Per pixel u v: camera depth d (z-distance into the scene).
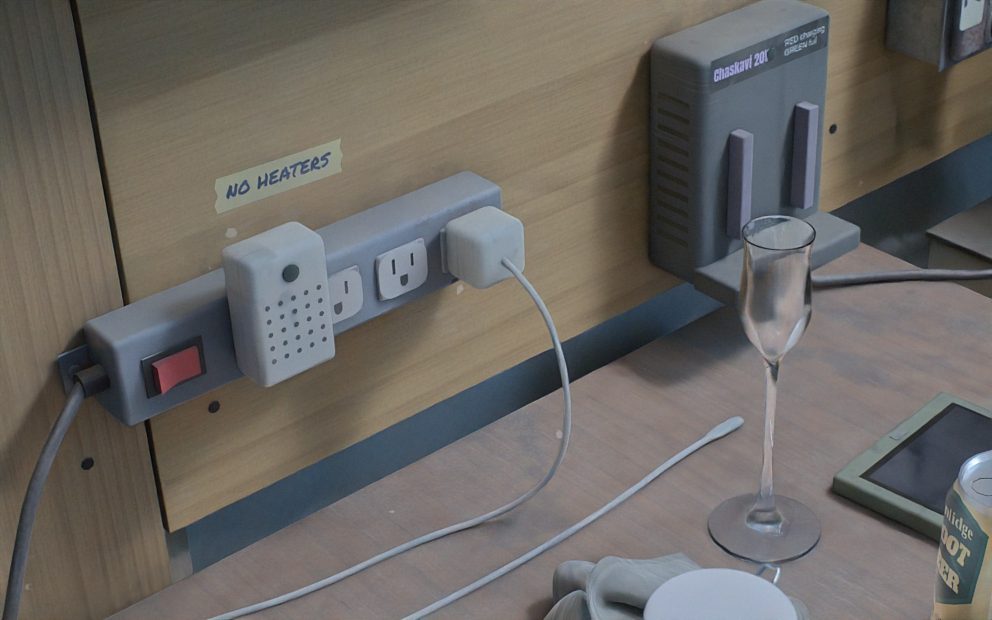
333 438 1.041
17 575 0.867
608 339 1.241
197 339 0.897
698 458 1.079
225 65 0.888
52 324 0.879
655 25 1.089
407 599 0.973
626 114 1.103
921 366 1.160
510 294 1.095
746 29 1.094
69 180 0.853
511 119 1.037
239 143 0.913
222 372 0.918
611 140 1.103
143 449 0.948
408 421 1.137
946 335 1.193
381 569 0.997
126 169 0.873
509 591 0.976
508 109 1.033
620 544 1.008
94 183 0.864
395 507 1.048
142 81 0.859
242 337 0.896
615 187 1.123
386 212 0.980
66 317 0.883
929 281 1.257
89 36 0.831
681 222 1.125
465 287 1.066
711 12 1.119
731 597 0.527
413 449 1.150
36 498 0.868
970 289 1.314
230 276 0.881
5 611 0.867
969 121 1.371
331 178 0.963
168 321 0.885
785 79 1.114
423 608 0.966
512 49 1.016
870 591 0.964
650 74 1.104
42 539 0.926
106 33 0.836
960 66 1.333
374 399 1.051
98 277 0.886
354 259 0.950
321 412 1.026
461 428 1.174
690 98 1.074
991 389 1.133
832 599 0.959
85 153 0.854
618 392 1.147
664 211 1.134
